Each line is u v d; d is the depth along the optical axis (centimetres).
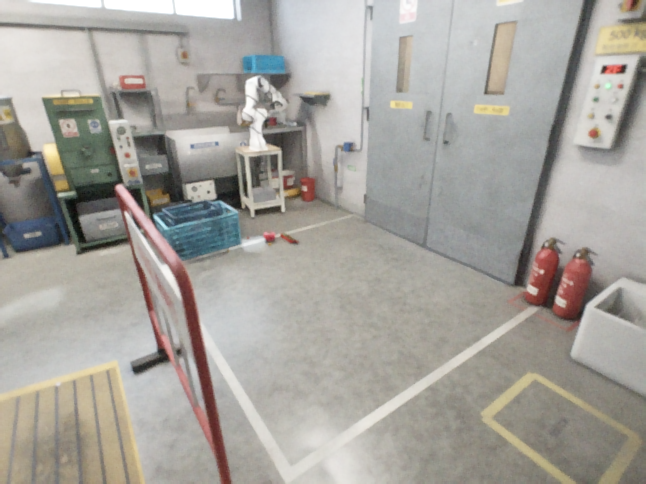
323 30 355.2
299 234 339.3
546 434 145.7
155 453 140.6
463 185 260.7
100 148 298.9
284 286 253.7
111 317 222.8
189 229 287.0
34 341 203.0
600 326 169.0
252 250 308.5
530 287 227.1
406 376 175.2
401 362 183.9
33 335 207.8
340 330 208.2
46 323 218.1
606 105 181.0
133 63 364.7
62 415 154.0
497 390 166.6
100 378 175.3
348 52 333.8
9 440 141.4
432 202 288.3
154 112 390.5
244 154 353.6
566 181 210.0
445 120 253.5
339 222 366.5
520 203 229.4
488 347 193.3
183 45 384.9
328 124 387.2
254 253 303.1
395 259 289.4
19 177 301.8
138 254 150.8
